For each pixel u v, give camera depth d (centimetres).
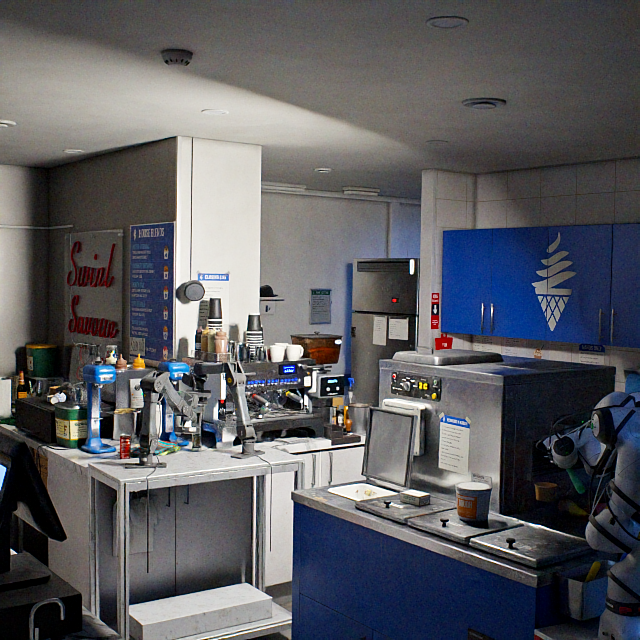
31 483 224.7
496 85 358.4
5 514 233.7
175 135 503.2
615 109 402.2
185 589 455.2
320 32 285.0
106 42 300.4
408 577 331.9
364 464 405.6
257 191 537.4
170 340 513.9
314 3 254.4
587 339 543.9
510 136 486.4
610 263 529.7
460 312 629.4
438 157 577.7
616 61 313.7
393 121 447.1
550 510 363.9
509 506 361.3
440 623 318.6
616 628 261.6
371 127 466.3
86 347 580.1
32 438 505.1
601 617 269.3
